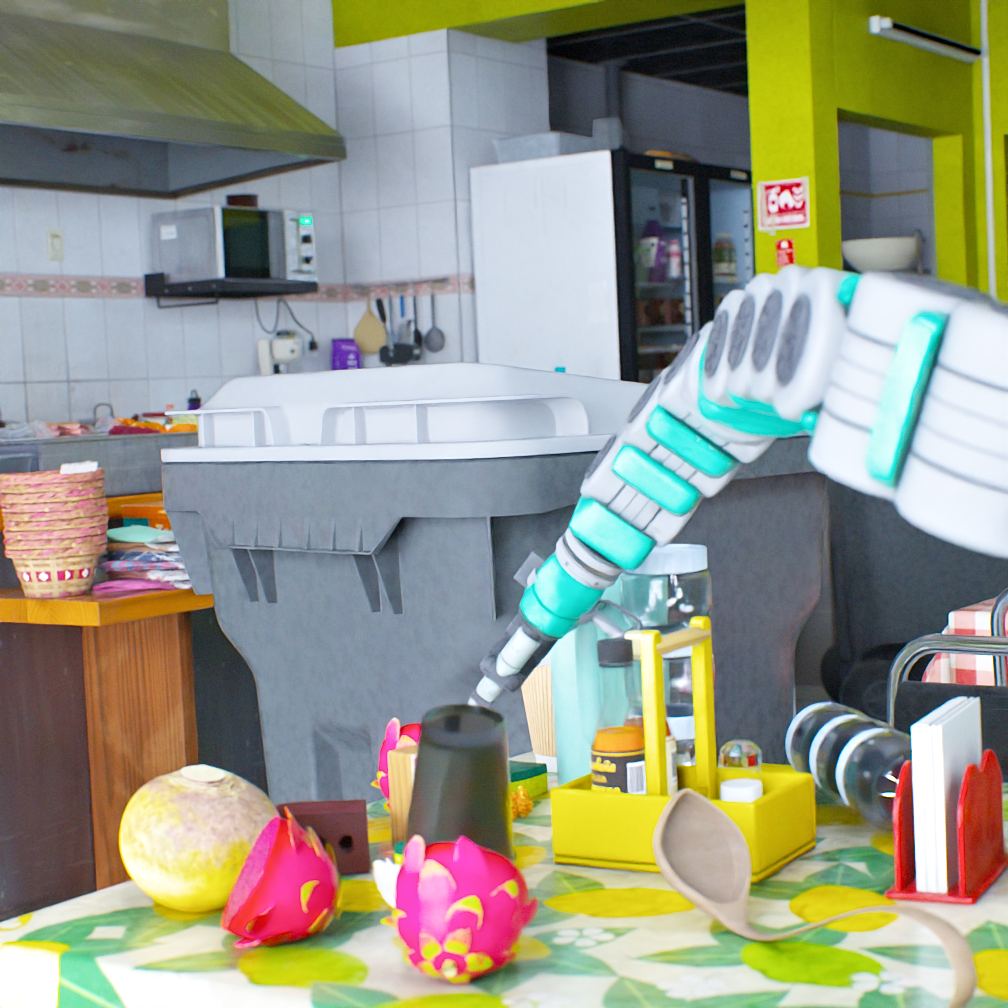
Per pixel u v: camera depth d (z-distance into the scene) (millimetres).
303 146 6613
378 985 1257
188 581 3714
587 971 1266
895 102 7506
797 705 6672
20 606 3628
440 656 2532
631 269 7505
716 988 1218
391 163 7985
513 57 8163
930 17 7801
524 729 2564
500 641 1674
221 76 6742
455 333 7862
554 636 1615
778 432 1378
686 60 9831
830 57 7022
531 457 2418
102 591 3679
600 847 1532
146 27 6733
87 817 3999
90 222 6982
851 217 12382
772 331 1156
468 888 1239
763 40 6978
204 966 1318
